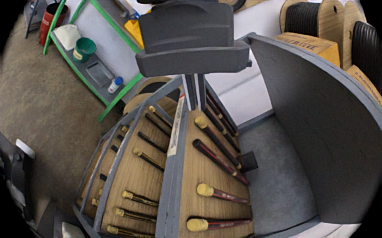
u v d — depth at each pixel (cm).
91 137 87.8
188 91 14.3
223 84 114.8
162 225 11.3
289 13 48.9
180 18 8.1
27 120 31.4
